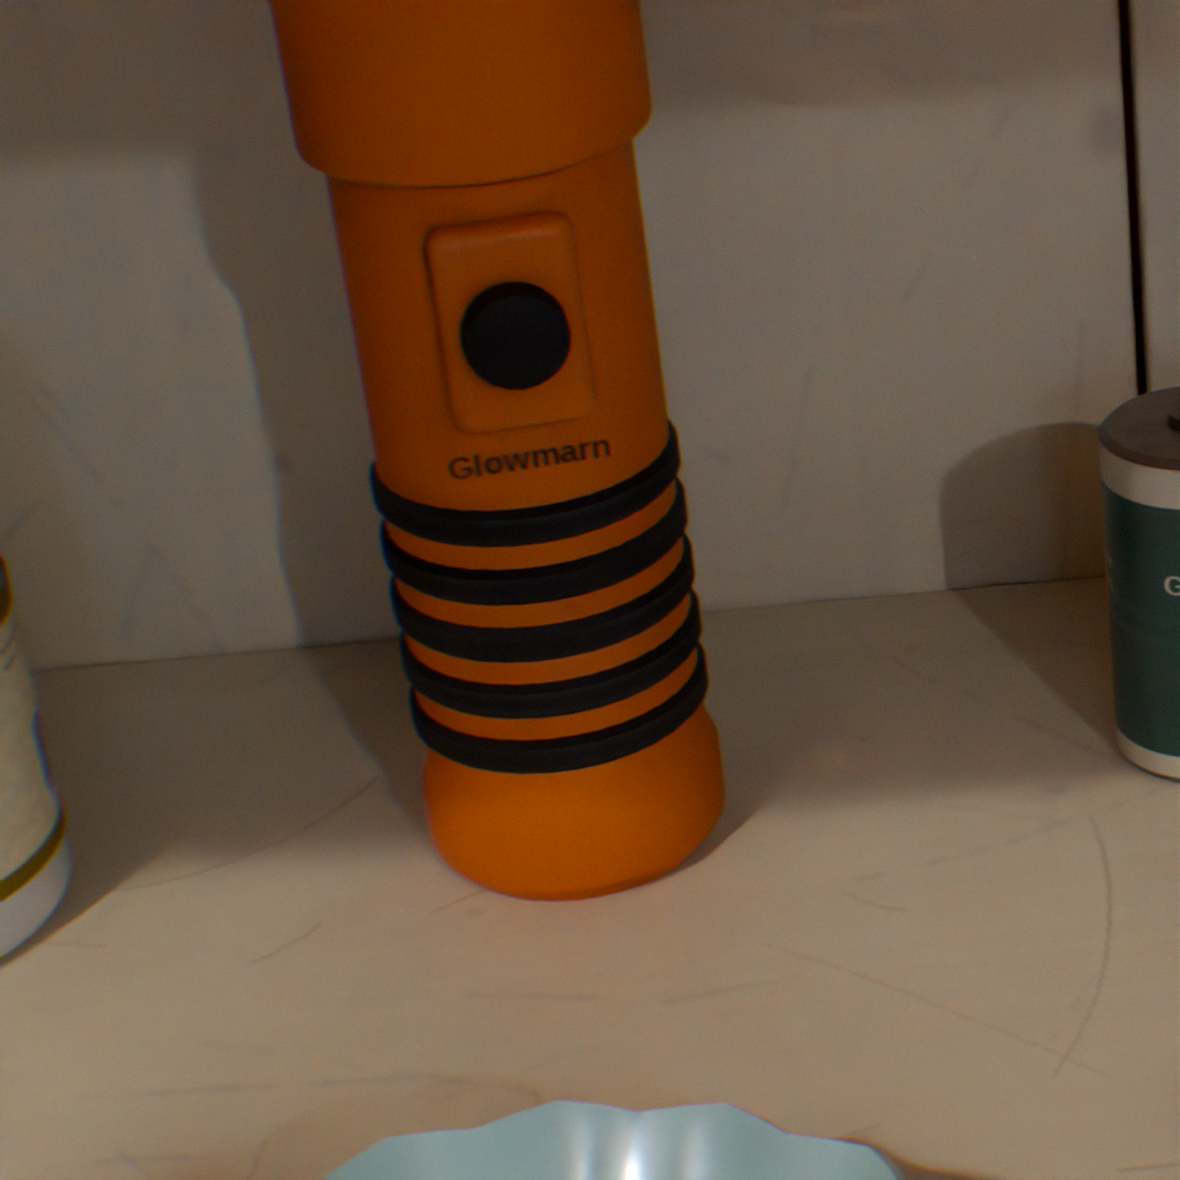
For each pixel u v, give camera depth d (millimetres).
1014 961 392
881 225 458
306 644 478
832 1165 324
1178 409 417
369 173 359
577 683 393
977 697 454
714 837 422
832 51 445
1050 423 476
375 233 367
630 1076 373
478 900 410
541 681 392
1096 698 452
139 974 398
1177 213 462
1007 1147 358
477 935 402
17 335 450
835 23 443
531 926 404
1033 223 460
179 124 439
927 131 452
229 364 456
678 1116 331
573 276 367
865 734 445
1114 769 434
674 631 403
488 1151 329
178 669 472
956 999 385
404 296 369
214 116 439
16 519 463
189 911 411
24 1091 376
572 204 368
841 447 473
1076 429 477
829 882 410
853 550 482
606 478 385
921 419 473
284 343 455
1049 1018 380
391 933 404
